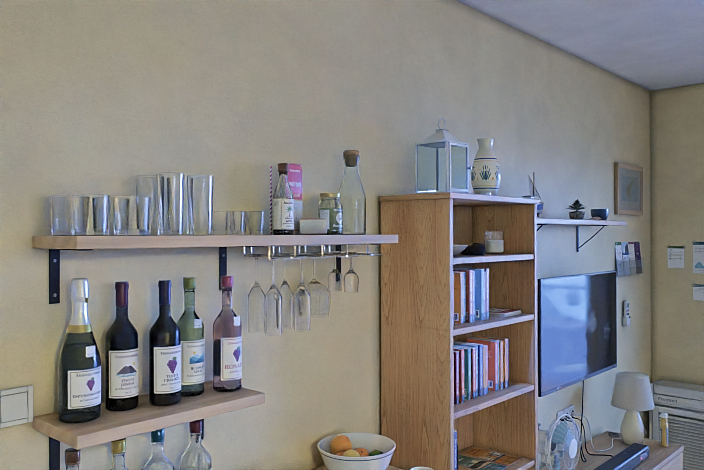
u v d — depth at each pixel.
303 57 2.127
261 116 1.997
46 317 1.521
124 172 1.666
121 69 1.661
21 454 1.478
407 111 2.531
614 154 4.074
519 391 2.535
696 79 4.229
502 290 2.722
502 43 3.068
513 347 2.688
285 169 1.848
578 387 3.665
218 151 1.879
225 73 1.899
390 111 2.455
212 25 1.866
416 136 2.573
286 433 2.064
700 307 4.348
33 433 1.498
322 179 2.188
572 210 3.621
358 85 2.323
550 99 3.431
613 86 4.068
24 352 1.484
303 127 2.125
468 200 2.337
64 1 1.556
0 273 1.448
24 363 1.484
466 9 2.842
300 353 2.110
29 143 1.495
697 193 4.361
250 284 1.962
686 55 3.657
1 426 1.441
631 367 4.267
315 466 2.157
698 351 4.355
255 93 1.980
